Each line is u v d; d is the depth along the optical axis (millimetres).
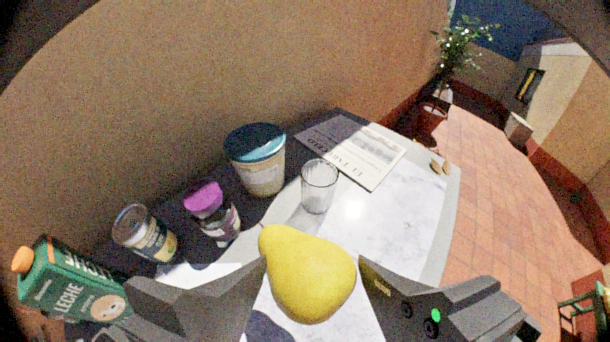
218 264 234
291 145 484
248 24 297
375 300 73
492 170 1660
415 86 2302
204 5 207
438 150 1893
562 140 1268
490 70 4120
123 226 151
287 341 161
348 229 301
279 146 277
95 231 195
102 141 177
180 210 300
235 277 69
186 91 281
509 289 612
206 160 403
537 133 1858
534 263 675
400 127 2247
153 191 308
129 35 142
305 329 175
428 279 222
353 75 749
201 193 212
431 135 2170
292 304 77
